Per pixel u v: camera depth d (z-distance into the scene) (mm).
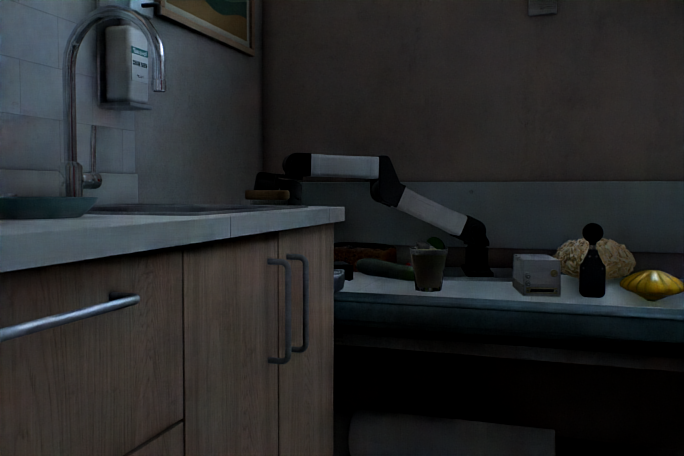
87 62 1368
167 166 1675
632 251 1875
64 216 788
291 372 1163
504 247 1984
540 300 1406
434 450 1603
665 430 1879
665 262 1859
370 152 2112
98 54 1394
